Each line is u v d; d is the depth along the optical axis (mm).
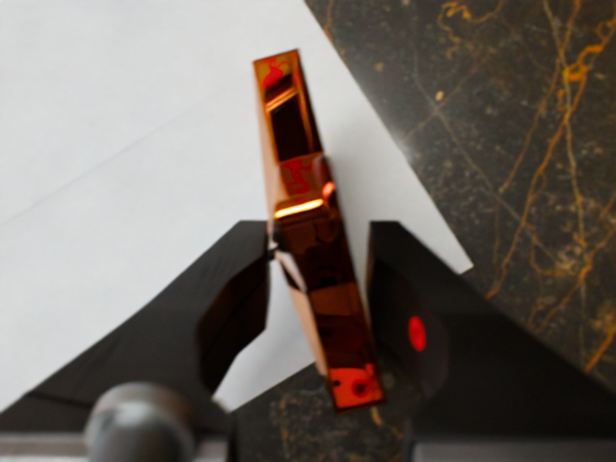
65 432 87
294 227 109
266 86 146
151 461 73
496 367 100
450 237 202
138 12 221
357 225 205
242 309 136
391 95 209
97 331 209
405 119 208
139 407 77
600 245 198
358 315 136
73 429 87
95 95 219
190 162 213
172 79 217
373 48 212
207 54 217
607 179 200
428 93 208
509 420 89
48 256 214
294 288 147
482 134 205
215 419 90
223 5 218
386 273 135
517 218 201
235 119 213
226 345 131
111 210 214
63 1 224
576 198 200
